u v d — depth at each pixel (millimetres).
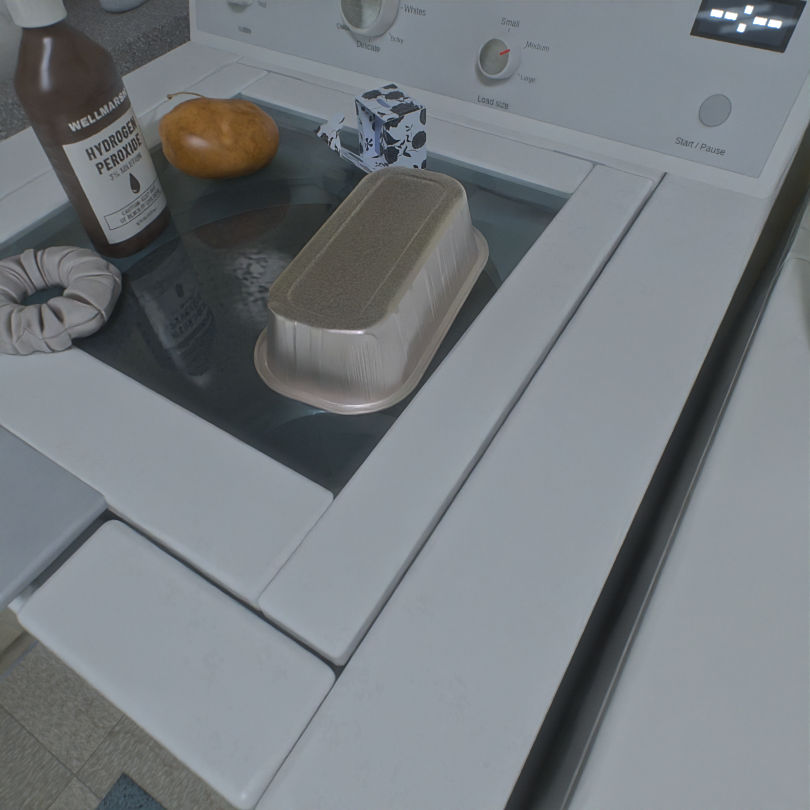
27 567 333
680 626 304
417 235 416
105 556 338
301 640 317
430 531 354
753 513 340
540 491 353
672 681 289
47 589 327
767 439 370
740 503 344
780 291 449
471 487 357
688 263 470
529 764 600
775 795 260
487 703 286
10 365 424
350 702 288
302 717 286
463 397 393
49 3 371
